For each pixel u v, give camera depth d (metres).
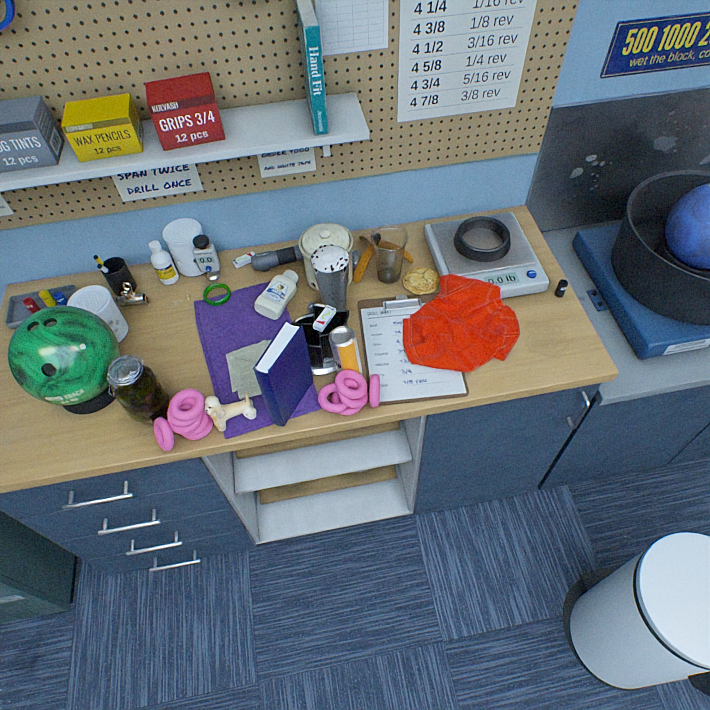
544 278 1.368
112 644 1.768
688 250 1.342
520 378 1.252
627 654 1.407
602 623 1.488
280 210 1.467
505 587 1.838
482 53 1.203
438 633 1.763
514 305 1.379
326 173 1.379
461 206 1.578
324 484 1.926
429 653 1.730
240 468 1.590
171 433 1.129
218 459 1.412
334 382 1.259
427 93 1.255
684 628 1.211
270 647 1.752
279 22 1.074
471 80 1.250
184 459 1.191
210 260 1.397
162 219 1.417
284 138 1.121
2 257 1.415
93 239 1.426
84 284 1.463
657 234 1.568
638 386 1.371
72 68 1.068
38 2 0.969
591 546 1.908
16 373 1.083
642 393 1.370
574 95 1.353
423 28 1.135
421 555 1.907
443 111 1.300
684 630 1.209
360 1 1.071
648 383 1.375
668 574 1.278
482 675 1.691
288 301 1.392
